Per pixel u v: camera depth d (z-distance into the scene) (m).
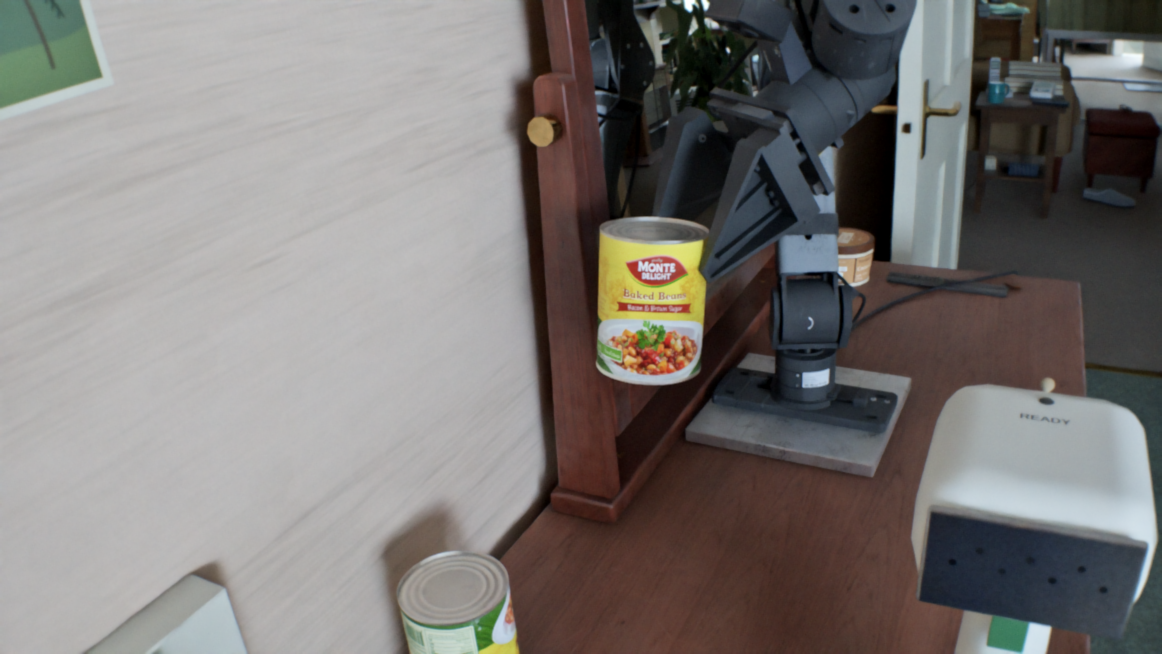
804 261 0.877
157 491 0.472
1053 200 4.462
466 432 0.750
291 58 0.521
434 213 0.672
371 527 0.649
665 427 0.929
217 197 0.486
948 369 1.042
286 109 0.523
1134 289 3.338
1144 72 8.191
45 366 0.403
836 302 0.872
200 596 0.475
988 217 4.265
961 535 0.347
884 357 1.084
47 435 0.407
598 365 0.650
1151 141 4.359
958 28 2.234
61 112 0.393
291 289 0.548
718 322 1.163
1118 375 2.722
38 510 0.406
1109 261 3.628
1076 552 0.327
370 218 0.607
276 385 0.546
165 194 0.454
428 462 0.705
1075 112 4.449
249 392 0.526
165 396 0.470
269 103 0.511
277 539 0.561
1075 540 0.326
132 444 0.454
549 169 0.707
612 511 0.811
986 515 0.342
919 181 1.707
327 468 0.598
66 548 0.422
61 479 0.417
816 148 0.618
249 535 0.539
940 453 0.381
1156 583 1.843
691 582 0.736
